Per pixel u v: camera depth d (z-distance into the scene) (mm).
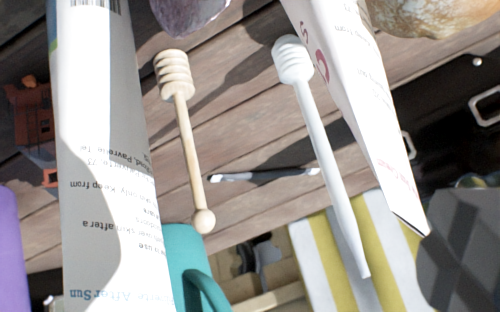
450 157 360
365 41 132
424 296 73
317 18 126
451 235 66
